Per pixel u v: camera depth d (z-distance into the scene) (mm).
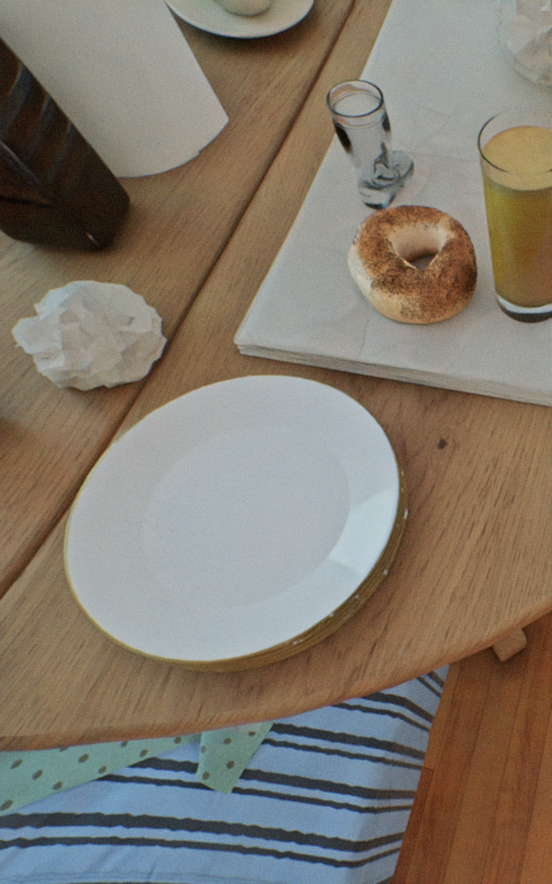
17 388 550
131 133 632
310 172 673
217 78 733
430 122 678
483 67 719
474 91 701
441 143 664
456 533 496
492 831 1074
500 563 485
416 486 514
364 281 545
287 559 453
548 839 1070
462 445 531
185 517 466
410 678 459
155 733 436
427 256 595
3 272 603
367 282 543
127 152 643
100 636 460
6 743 435
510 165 450
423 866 1053
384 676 449
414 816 1083
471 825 1078
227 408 501
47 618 466
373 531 454
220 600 440
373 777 697
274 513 468
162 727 435
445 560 486
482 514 503
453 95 697
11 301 589
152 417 489
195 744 710
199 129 666
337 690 445
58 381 524
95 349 517
